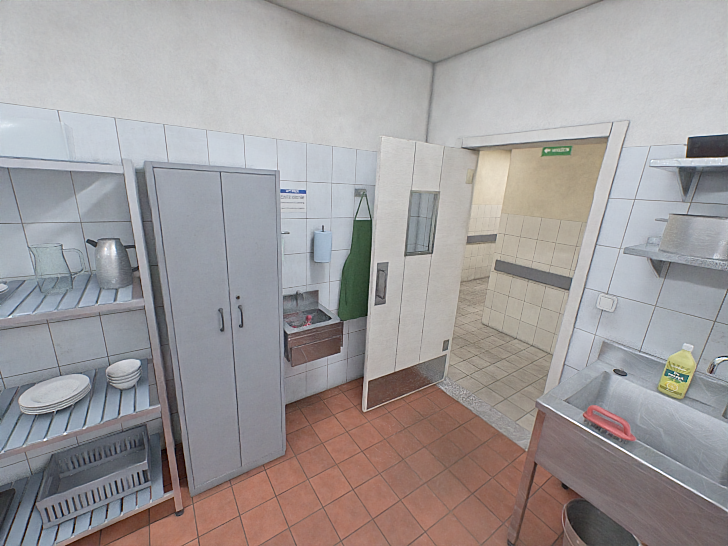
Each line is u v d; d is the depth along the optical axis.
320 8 1.771
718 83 1.297
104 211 1.576
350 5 1.725
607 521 1.540
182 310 1.473
